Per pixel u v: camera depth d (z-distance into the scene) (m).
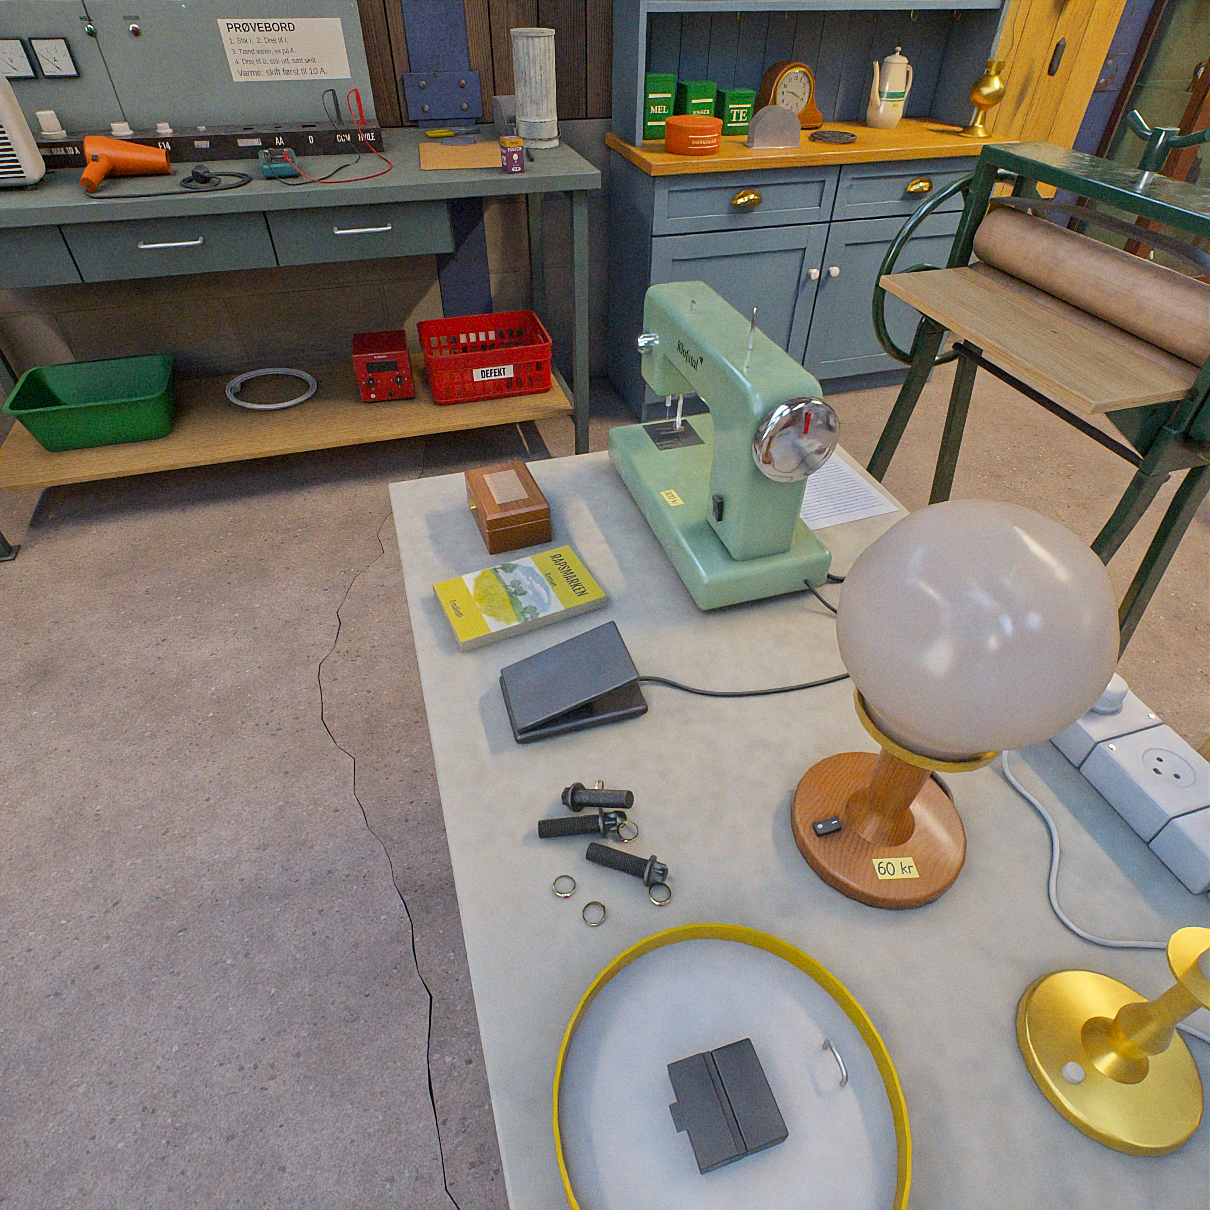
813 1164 0.478
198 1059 1.208
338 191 1.787
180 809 1.548
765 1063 0.520
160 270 1.807
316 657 1.874
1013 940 0.606
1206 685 1.840
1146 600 1.280
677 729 0.762
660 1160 0.478
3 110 1.623
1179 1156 0.500
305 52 1.982
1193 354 1.000
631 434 1.083
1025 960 0.594
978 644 0.426
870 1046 0.525
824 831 0.643
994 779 0.721
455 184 1.852
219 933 1.359
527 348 2.396
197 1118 1.148
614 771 0.723
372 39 2.163
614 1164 0.476
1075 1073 0.514
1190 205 0.964
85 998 1.274
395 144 2.146
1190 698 1.808
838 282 2.635
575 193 1.976
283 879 1.437
